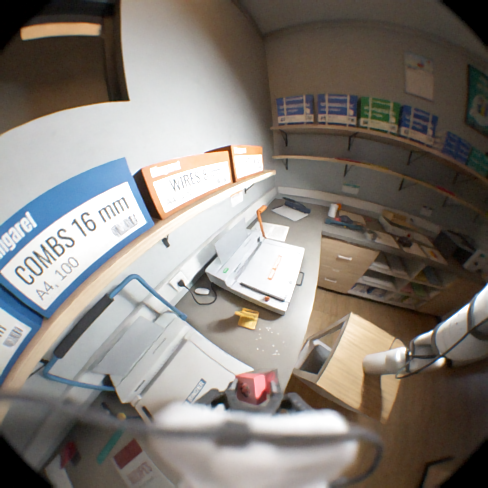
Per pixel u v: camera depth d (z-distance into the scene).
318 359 0.642
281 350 0.353
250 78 0.484
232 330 0.438
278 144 1.120
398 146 0.458
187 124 0.350
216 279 0.557
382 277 0.918
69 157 0.095
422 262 0.453
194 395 0.200
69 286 0.089
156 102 0.213
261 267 0.601
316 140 0.903
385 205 0.847
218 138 0.515
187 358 0.296
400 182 0.629
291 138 1.012
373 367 0.201
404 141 0.325
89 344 0.166
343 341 0.365
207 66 0.249
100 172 0.113
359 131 0.498
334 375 0.268
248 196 0.953
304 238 0.852
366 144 0.659
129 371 0.200
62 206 0.071
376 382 0.174
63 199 0.070
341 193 1.092
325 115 0.571
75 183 0.081
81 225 0.106
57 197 0.061
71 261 0.094
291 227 0.982
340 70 0.330
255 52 0.366
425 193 0.479
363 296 1.050
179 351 0.313
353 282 1.019
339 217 0.991
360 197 0.986
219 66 0.286
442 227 0.423
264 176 0.616
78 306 0.088
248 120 0.657
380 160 0.659
